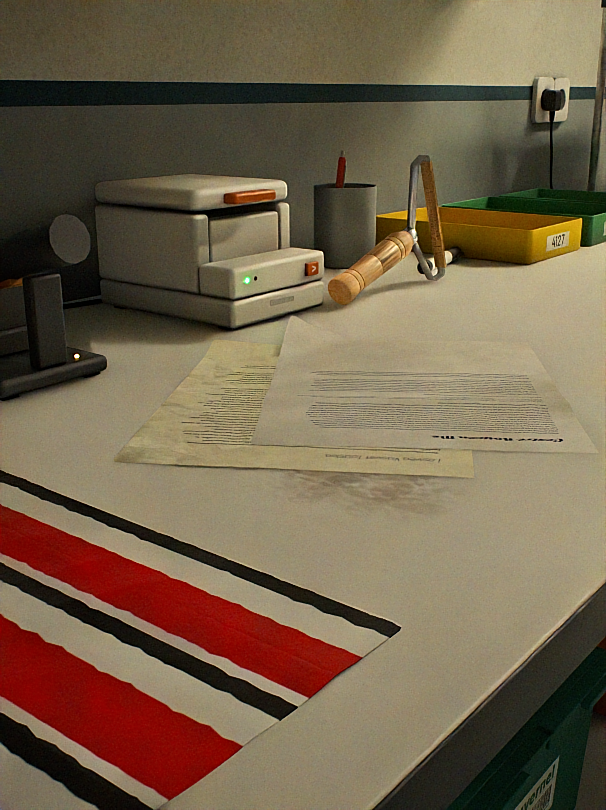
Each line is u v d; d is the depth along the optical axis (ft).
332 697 1.151
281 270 3.027
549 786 3.749
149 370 2.520
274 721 1.101
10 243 2.268
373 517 1.641
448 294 3.468
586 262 4.121
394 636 1.280
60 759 1.033
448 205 4.914
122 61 3.426
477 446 1.959
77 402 2.259
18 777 1.011
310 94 4.270
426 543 1.545
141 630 1.290
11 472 1.840
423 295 3.452
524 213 4.667
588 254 4.327
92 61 3.326
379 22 4.563
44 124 3.223
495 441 1.991
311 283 3.171
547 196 5.776
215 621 1.305
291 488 1.762
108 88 3.401
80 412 2.187
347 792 0.994
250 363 2.575
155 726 1.094
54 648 1.246
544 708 3.592
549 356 2.645
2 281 2.371
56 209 3.327
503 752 3.352
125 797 0.977
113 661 1.217
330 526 1.607
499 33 5.462
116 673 1.191
